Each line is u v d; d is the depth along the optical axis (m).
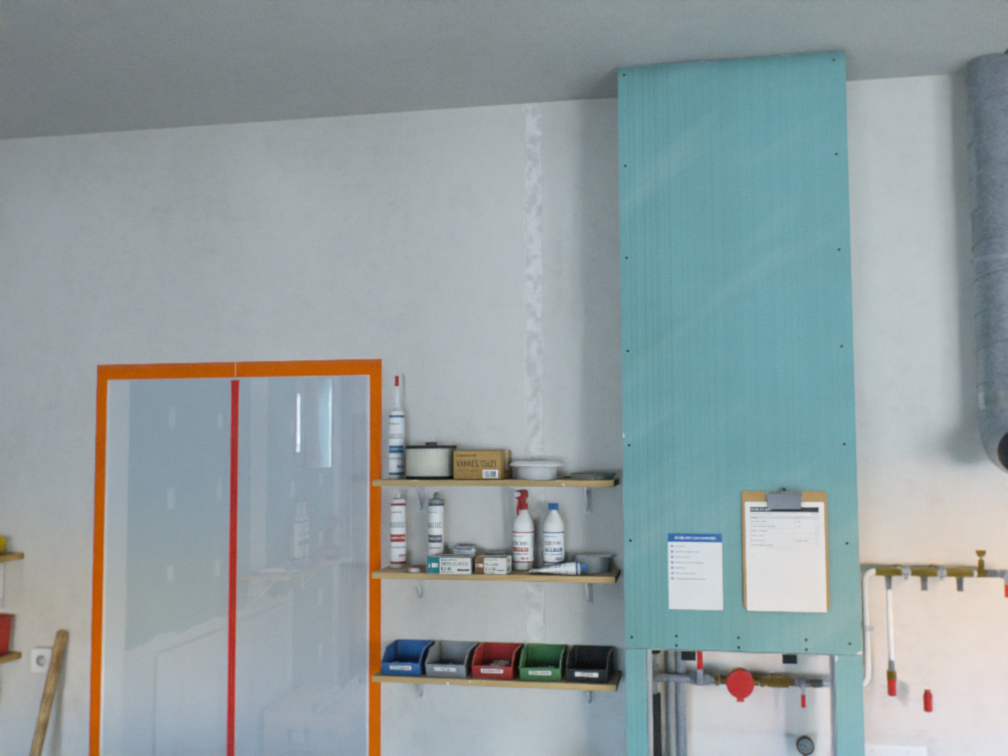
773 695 3.013
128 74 2.996
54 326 3.539
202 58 2.875
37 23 2.630
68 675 3.444
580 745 3.109
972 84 2.911
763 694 3.018
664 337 2.868
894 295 3.022
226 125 3.465
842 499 2.750
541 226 3.237
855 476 2.747
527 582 3.172
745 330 2.827
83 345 3.513
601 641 3.117
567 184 3.230
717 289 2.849
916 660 2.945
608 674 2.956
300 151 3.408
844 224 2.795
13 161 3.612
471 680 2.984
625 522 2.855
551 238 3.228
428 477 3.069
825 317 2.789
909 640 2.952
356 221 3.355
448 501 3.236
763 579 2.770
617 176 3.201
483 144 3.290
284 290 3.387
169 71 2.974
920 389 2.991
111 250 3.517
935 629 2.941
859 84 3.080
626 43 2.784
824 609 2.734
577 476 3.011
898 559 2.972
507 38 2.745
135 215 3.508
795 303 2.806
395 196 3.335
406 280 3.309
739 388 2.820
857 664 2.716
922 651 2.944
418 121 3.337
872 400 3.014
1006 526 2.923
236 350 3.405
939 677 2.931
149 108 3.300
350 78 3.039
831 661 2.743
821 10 2.577
